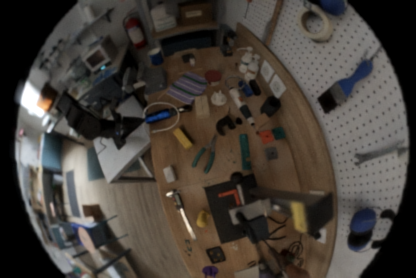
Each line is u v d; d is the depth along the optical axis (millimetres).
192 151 482
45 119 590
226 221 403
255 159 476
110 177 538
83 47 460
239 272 333
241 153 468
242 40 539
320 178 316
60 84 553
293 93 369
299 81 336
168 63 618
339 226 200
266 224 323
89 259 733
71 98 239
